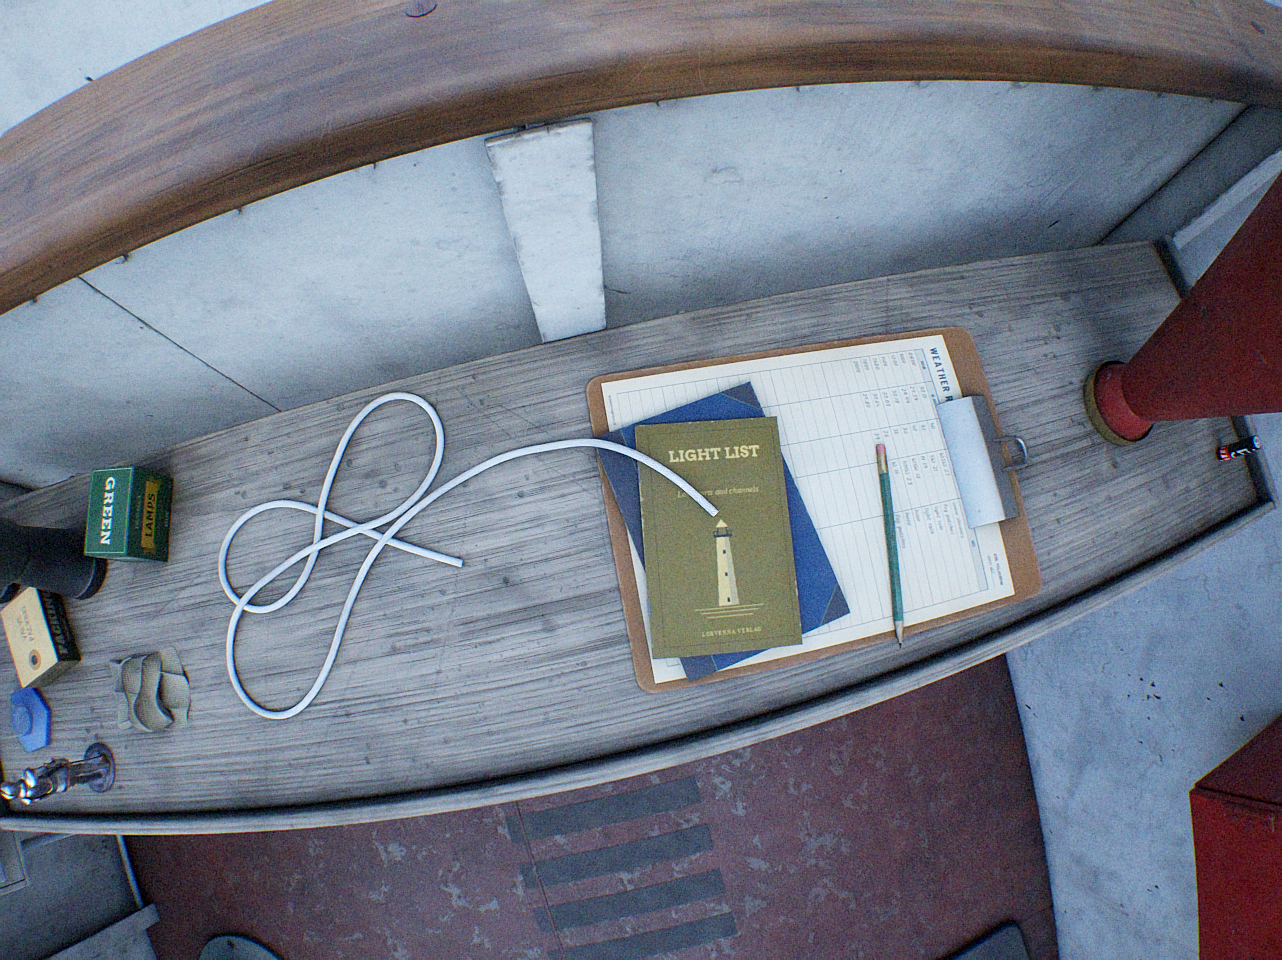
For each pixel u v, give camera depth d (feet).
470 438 1.445
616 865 3.618
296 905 3.405
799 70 0.796
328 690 1.280
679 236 1.589
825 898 3.567
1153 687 2.557
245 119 0.671
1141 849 2.593
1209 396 1.065
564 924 3.487
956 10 0.765
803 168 1.402
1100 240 2.173
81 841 3.018
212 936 3.256
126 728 1.211
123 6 0.820
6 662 1.224
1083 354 1.558
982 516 1.388
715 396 1.446
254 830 1.129
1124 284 1.634
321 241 1.204
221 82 0.694
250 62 0.703
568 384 1.485
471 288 1.573
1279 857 1.146
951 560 1.383
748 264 1.826
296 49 0.708
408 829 3.628
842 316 1.555
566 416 1.465
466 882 3.545
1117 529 1.425
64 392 1.332
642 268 1.706
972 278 1.605
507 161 0.873
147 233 0.720
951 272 1.606
